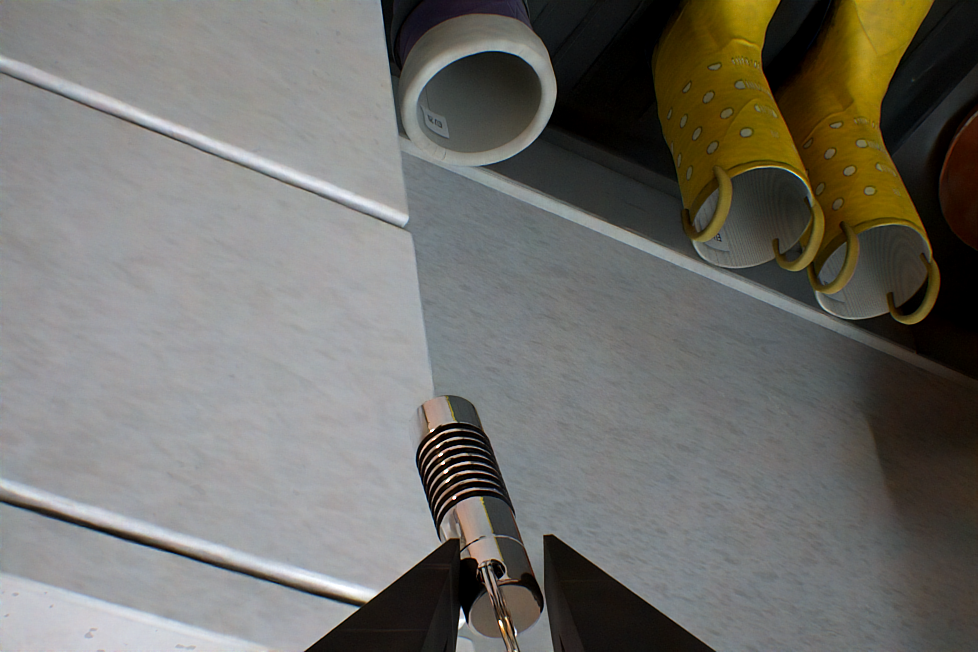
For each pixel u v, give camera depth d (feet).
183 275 1.697
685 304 4.753
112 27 1.870
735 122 4.102
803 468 4.586
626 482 4.144
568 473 4.048
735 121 4.104
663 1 4.506
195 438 1.576
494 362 4.148
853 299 4.393
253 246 1.780
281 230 1.819
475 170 4.555
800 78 4.580
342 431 1.687
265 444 1.620
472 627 0.985
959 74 4.710
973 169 5.045
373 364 1.771
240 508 1.554
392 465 1.696
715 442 4.440
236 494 1.562
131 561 1.450
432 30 3.811
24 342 1.531
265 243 1.793
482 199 4.530
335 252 1.846
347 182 1.931
